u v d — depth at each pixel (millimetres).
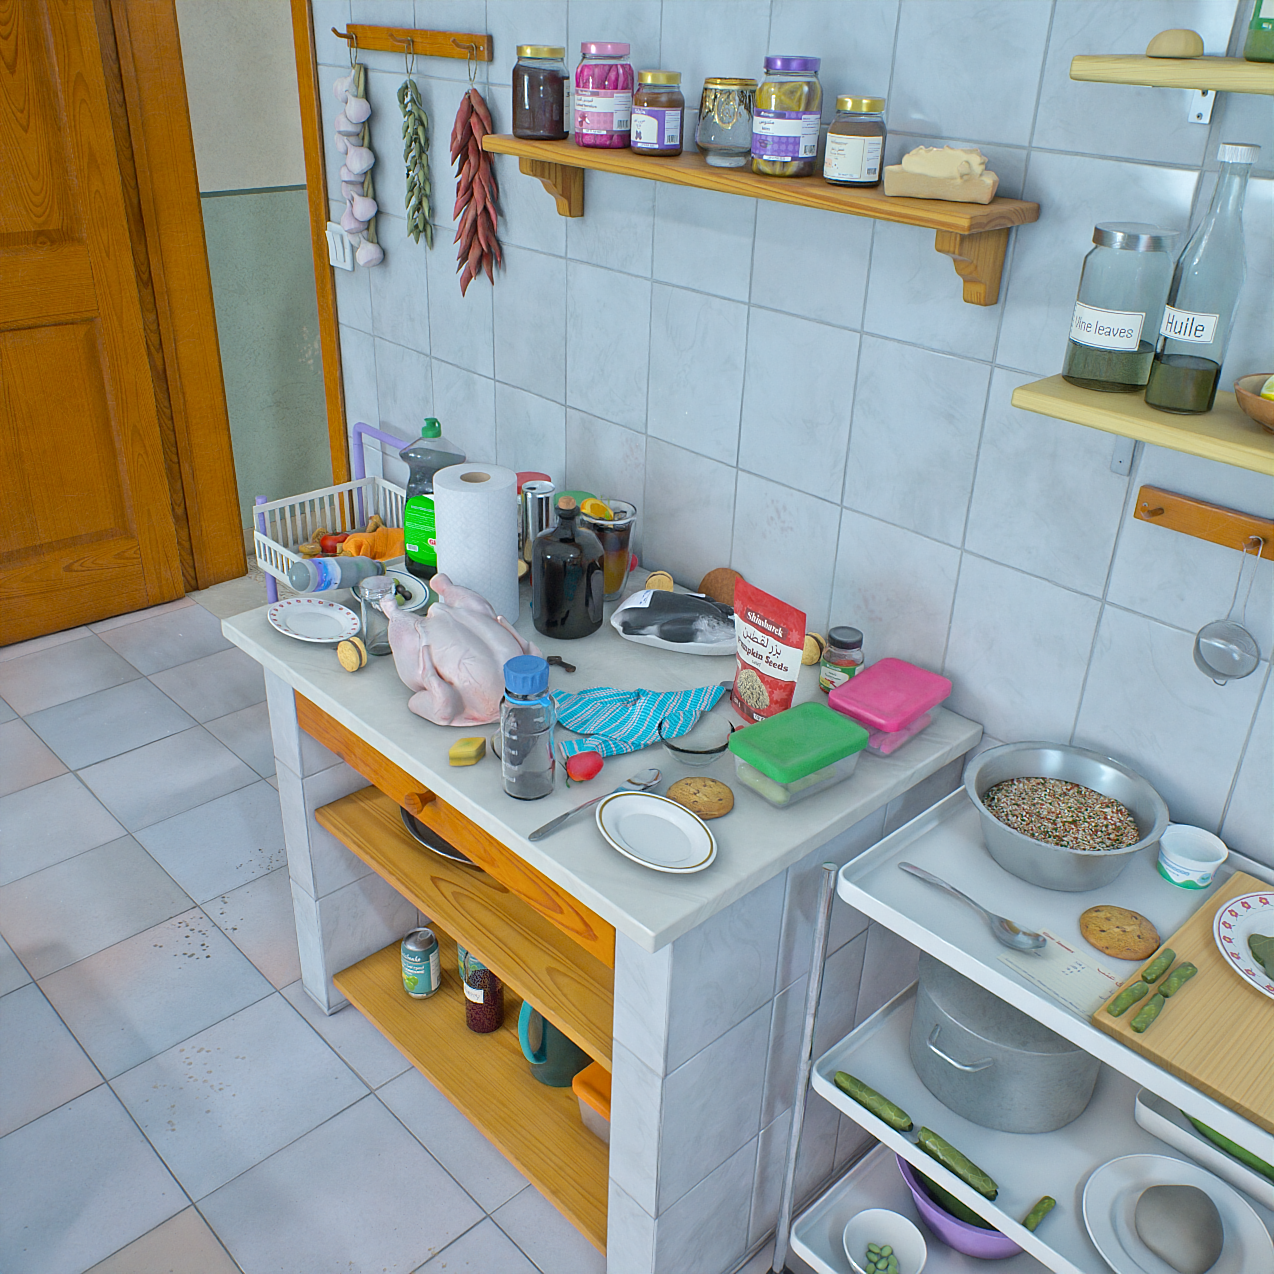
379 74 2251
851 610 1811
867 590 1777
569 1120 1927
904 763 1603
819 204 1455
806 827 1473
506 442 2307
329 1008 2218
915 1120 1501
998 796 1484
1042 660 1598
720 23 1667
